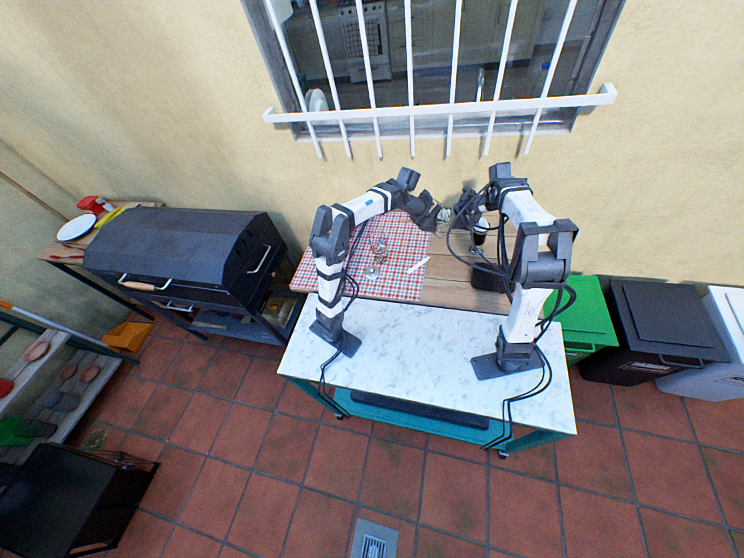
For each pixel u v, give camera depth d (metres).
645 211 1.072
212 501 1.482
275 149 1.222
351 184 1.283
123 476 1.421
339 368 0.914
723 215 1.019
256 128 1.159
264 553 1.330
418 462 1.434
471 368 0.849
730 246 1.112
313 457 1.523
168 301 1.462
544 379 0.801
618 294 1.240
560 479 1.312
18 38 1.080
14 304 1.709
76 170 1.667
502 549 1.214
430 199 0.908
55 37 1.043
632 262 1.285
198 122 1.199
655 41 0.704
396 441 1.504
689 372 1.260
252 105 1.081
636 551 1.152
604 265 1.337
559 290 0.572
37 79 1.210
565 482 1.303
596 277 1.302
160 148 1.371
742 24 0.653
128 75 1.098
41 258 1.590
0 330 1.666
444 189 1.192
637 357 1.164
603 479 1.289
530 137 0.889
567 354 1.296
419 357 0.893
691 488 1.229
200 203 1.654
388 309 1.009
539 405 0.766
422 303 1.042
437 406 0.814
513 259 0.589
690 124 0.824
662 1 0.651
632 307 1.189
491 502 1.305
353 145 1.121
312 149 1.179
